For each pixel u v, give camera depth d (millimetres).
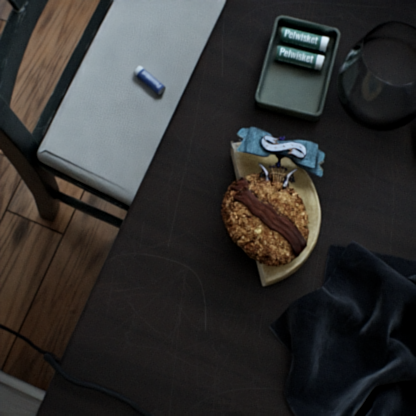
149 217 815
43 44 1706
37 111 1668
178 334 786
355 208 814
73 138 1154
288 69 848
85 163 1145
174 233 810
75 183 1173
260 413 766
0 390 1239
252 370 776
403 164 824
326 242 806
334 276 791
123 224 814
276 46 855
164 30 1194
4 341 1553
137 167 1142
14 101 1675
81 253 1593
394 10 868
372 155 827
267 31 863
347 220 811
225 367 777
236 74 851
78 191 1624
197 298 794
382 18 865
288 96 841
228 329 786
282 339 781
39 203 1464
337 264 792
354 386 762
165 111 1162
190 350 782
